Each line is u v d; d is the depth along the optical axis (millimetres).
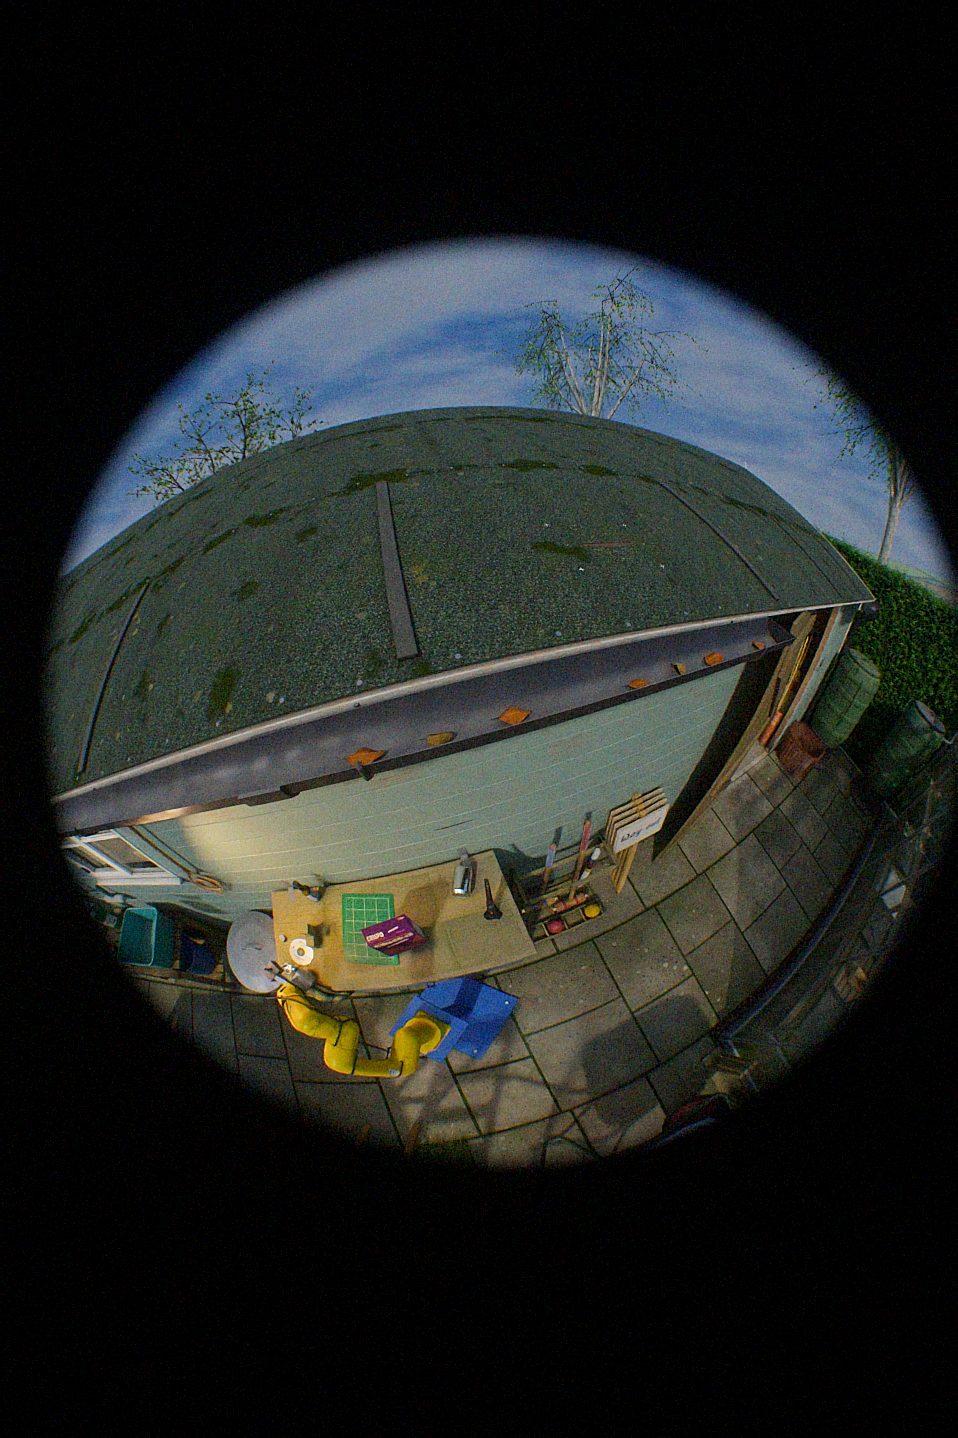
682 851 1877
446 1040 635
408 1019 689
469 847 1163
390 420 1247
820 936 972
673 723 1131
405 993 1233
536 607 550
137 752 317
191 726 371
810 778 2109
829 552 1430
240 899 972
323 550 593
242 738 396
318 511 682
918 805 1152
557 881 1827
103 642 410
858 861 1332
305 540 613
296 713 425
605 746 1043
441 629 508
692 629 604
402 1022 675
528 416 1389
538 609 548
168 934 703
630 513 793
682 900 1603
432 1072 828
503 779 952
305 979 586
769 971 1011
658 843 1954
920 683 1163
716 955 1241
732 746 1653
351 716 447
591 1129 507
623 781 1263
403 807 881
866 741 1916
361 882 1065
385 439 1022
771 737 2467
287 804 720
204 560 584
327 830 839
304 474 838
